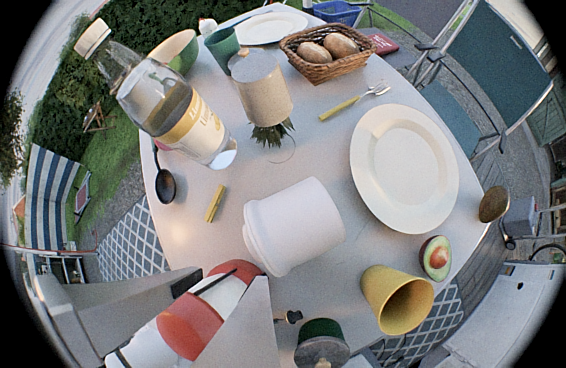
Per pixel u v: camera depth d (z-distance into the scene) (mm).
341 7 1270
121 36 936
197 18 1480
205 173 305
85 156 1599
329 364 121
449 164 233
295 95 323
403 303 155
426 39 1260
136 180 1194
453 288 657
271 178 286
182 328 83
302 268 245
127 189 1192
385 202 238
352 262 237
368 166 256
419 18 404
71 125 1104
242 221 274
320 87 322
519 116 189
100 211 1208
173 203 299
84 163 1556
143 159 343
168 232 286
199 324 91
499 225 662
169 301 54
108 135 1510
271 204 186
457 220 219
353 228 250
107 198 1225
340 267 238
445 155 239
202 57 415
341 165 277
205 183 300
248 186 288
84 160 1580
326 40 304
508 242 535
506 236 590
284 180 283
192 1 1164
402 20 1401
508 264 464
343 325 208
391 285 139
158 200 306
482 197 215
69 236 1287
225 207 284
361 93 308
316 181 191
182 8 1164
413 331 632
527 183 594
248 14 472
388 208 235
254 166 296
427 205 231
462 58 340
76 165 1331
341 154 282
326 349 143
